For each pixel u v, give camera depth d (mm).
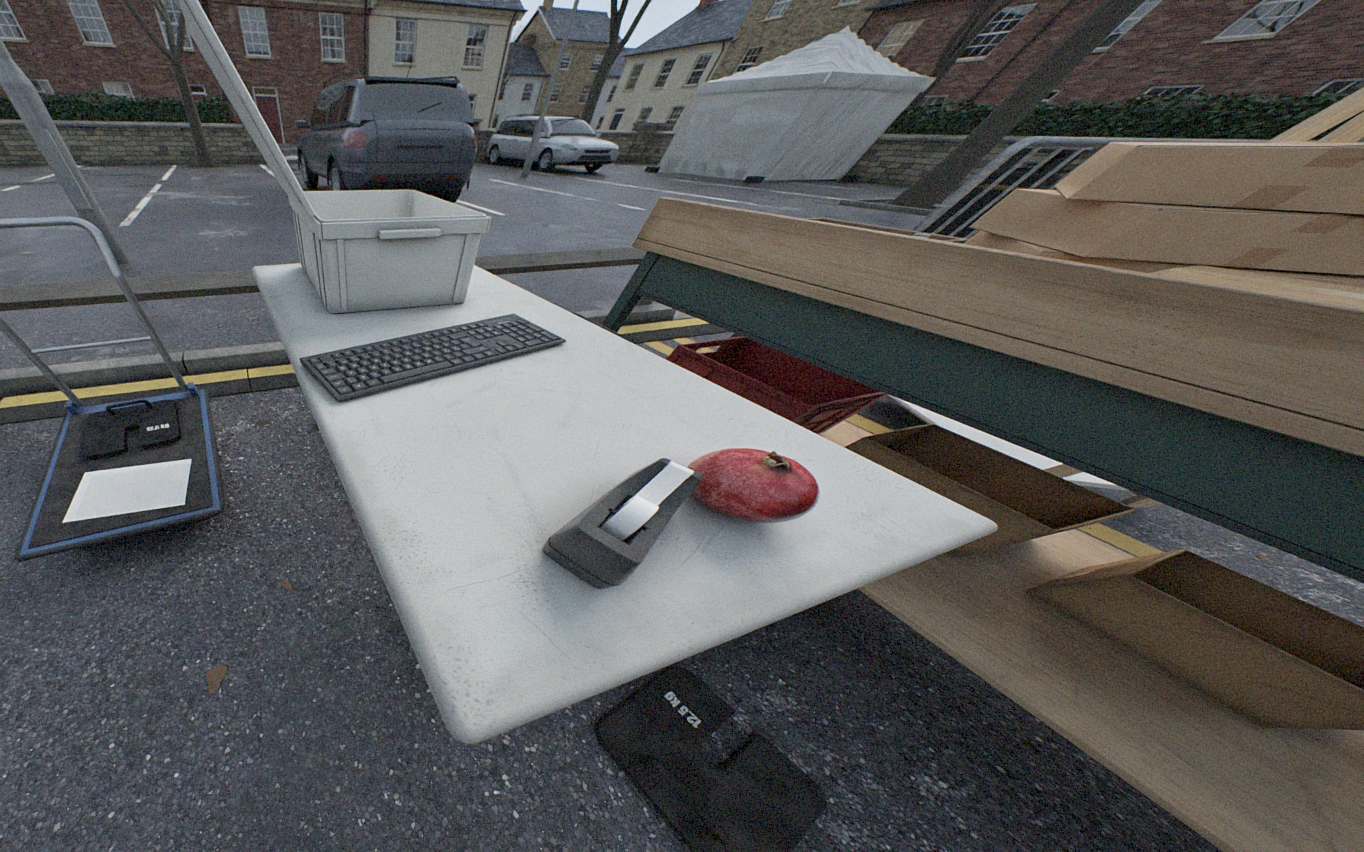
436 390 550
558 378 581
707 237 823
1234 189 515
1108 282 449
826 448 460
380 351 614
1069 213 622
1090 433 500
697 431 483
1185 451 449
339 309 760
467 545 346
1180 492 457
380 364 579
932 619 708
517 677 263
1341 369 361
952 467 934
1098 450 498
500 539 352
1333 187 477
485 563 332
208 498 1053
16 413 1501
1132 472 481
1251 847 485
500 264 1905
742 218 758
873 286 620
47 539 943
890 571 335
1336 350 361
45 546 931
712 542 352
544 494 396
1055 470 1156
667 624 293
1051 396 519
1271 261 528
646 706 764
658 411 516
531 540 351
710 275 867
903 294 594
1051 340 491
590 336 702
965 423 591
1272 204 504
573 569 318
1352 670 601
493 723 243
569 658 273
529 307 812
